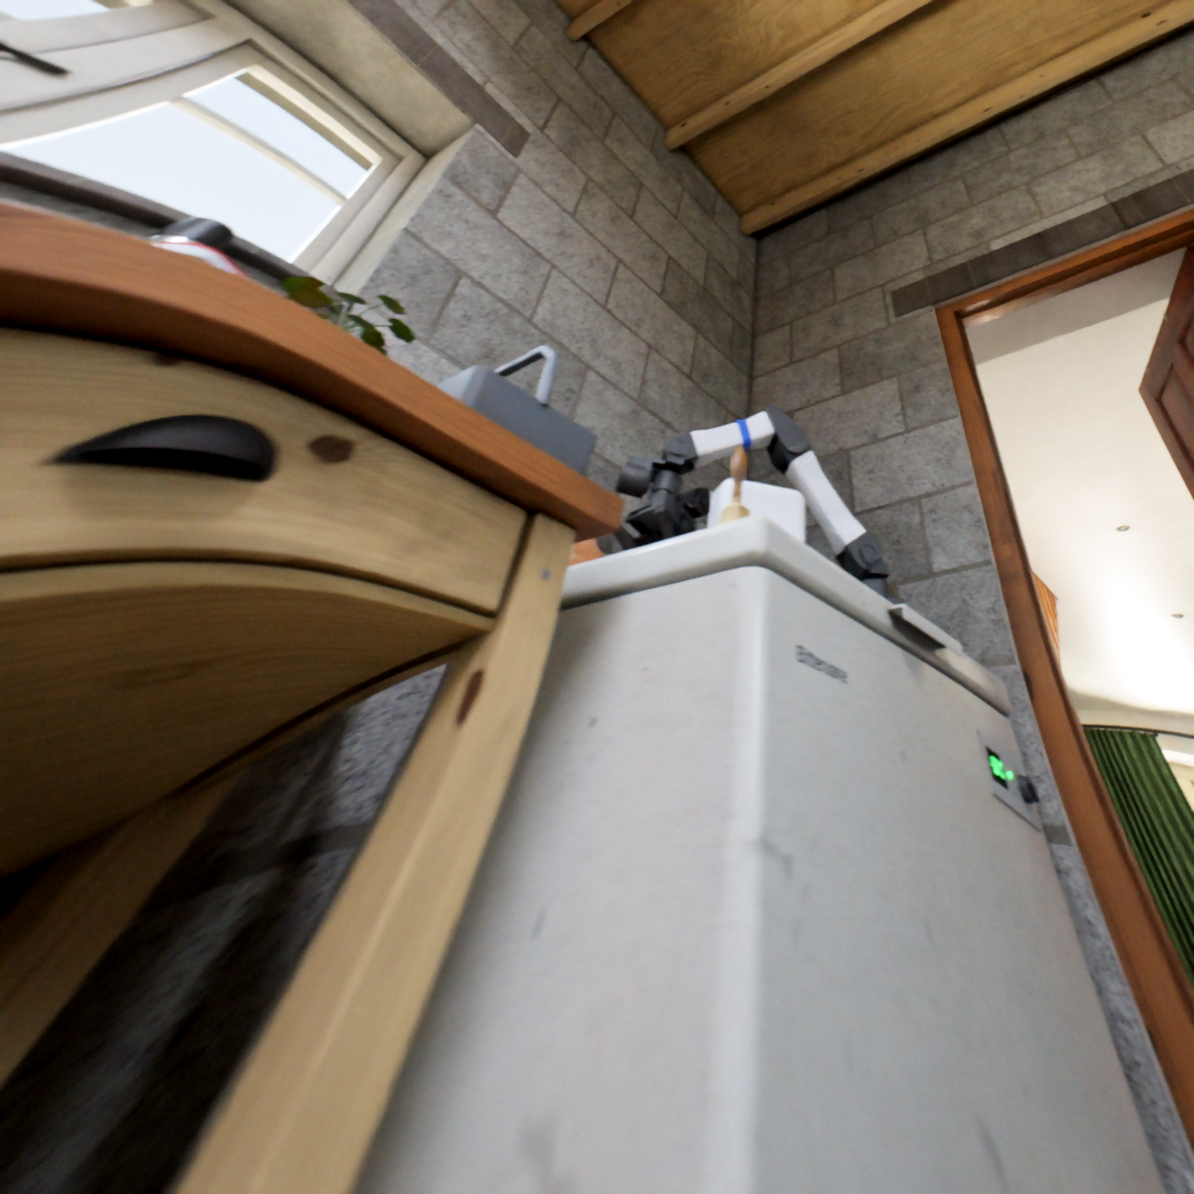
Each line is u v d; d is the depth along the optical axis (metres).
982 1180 0.782
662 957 0.608
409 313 1.383
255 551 0.570
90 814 0.823
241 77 1.726
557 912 0.677
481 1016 0.682
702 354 2.360
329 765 1.043
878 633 0.996
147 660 0.630
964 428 1.969
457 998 0.702
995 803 1.105
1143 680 6.120
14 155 1.031
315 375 0.612
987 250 2.366
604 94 2.516
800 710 0.730
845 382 2.317
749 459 2.328
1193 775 6.693
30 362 0.540
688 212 2.722
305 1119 0.567
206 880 0.976
